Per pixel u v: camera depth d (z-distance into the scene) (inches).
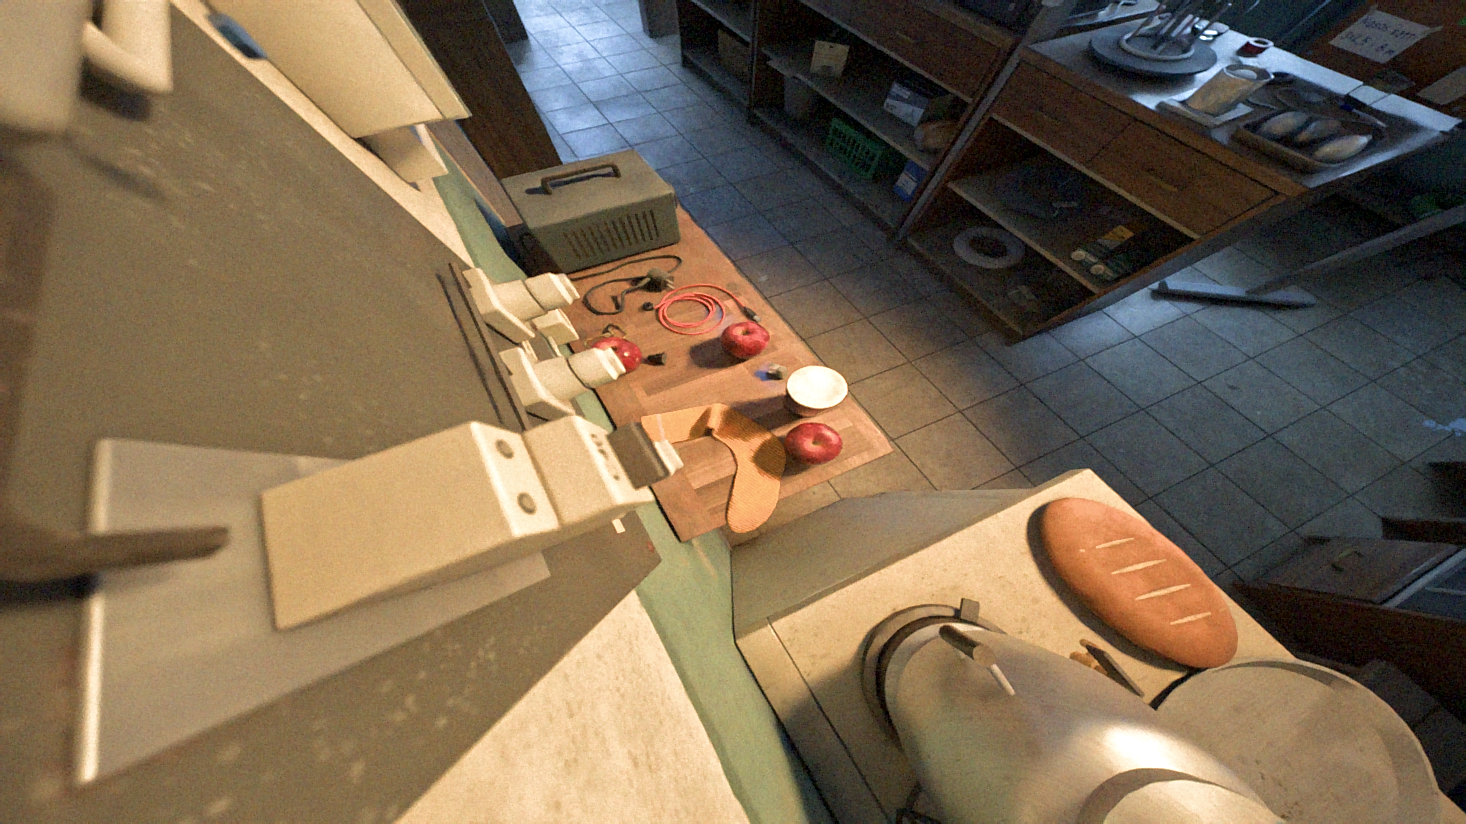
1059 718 10.22
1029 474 55.38
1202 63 37.32
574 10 119.80
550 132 91.44
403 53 10.11
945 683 12.67
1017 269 67.38
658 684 8.63
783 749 15.08
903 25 50.33
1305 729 16.85
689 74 103.38
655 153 88.07
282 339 4.16
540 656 4.90
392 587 2.72
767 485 21.30
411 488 2.98
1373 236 77.47
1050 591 19.27
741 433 22.67
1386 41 34.63
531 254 29.24
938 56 48.82
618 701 6.83
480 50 50.09
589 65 105.18
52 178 3.05
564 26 115.11
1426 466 56.23
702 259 29.11
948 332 66.36
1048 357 64.21
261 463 3.14
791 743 16.90
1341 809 15.72
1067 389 61.55
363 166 11.02
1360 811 15.70
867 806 15.74
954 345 65.17
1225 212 35.51
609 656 7.45
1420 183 75.77
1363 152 31.15
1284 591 44.57
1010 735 10.33
